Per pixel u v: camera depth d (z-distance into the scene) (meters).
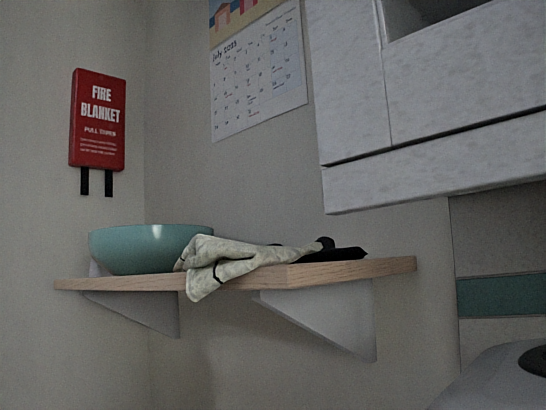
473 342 0.534
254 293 0.485
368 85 0.317
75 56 1.101
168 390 1.079
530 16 0.231
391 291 0.639
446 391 0.250
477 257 0.539
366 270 0.499
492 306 0.519
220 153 0.963
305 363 0.753
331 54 0.344
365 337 0.628
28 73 0.997
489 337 0.518
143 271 0.760
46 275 0.978
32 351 0.924
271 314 0.821
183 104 1.089
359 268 0.488
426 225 0.604
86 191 1.065
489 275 0.526
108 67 1.176
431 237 0.597
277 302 0.497
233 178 0.924
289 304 0.512
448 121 0.270
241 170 0.907
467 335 0.541
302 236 0.775
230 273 0.432
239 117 0.916
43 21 1.037
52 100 1.041
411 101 0.291
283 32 0.833
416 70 0.288
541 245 0.478
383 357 0.640
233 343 0.898
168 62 1.162
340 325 0.584
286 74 0.821
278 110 0.832
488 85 0.251
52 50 1.051
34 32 1.016
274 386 0.804
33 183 0.982
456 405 0.217
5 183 0.929
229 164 0.937
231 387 0.896
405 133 0.293
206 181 0.995
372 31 0.316
